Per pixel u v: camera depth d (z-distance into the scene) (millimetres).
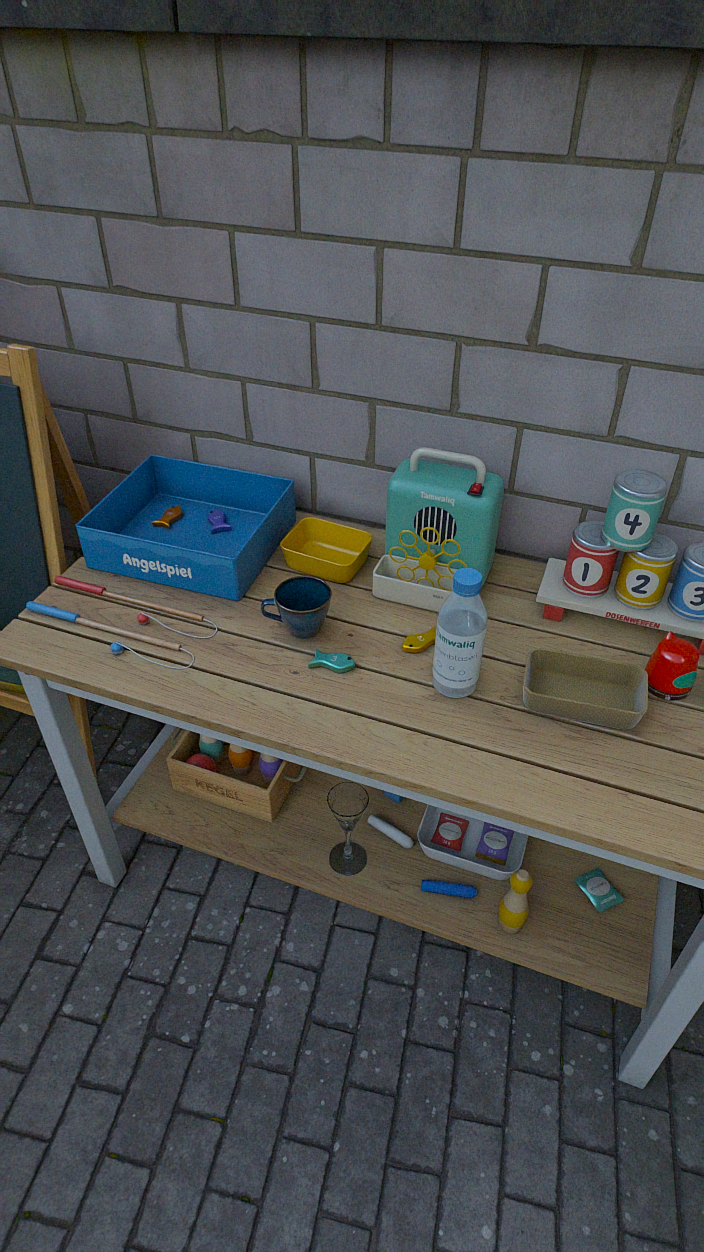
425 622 1276
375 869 1498
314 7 979
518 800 1012
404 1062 1428
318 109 1086
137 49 1123
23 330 1514
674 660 1105
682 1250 1223
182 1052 1441
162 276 1333
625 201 1022
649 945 1383
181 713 1133
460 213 1105
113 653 1221
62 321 1467
